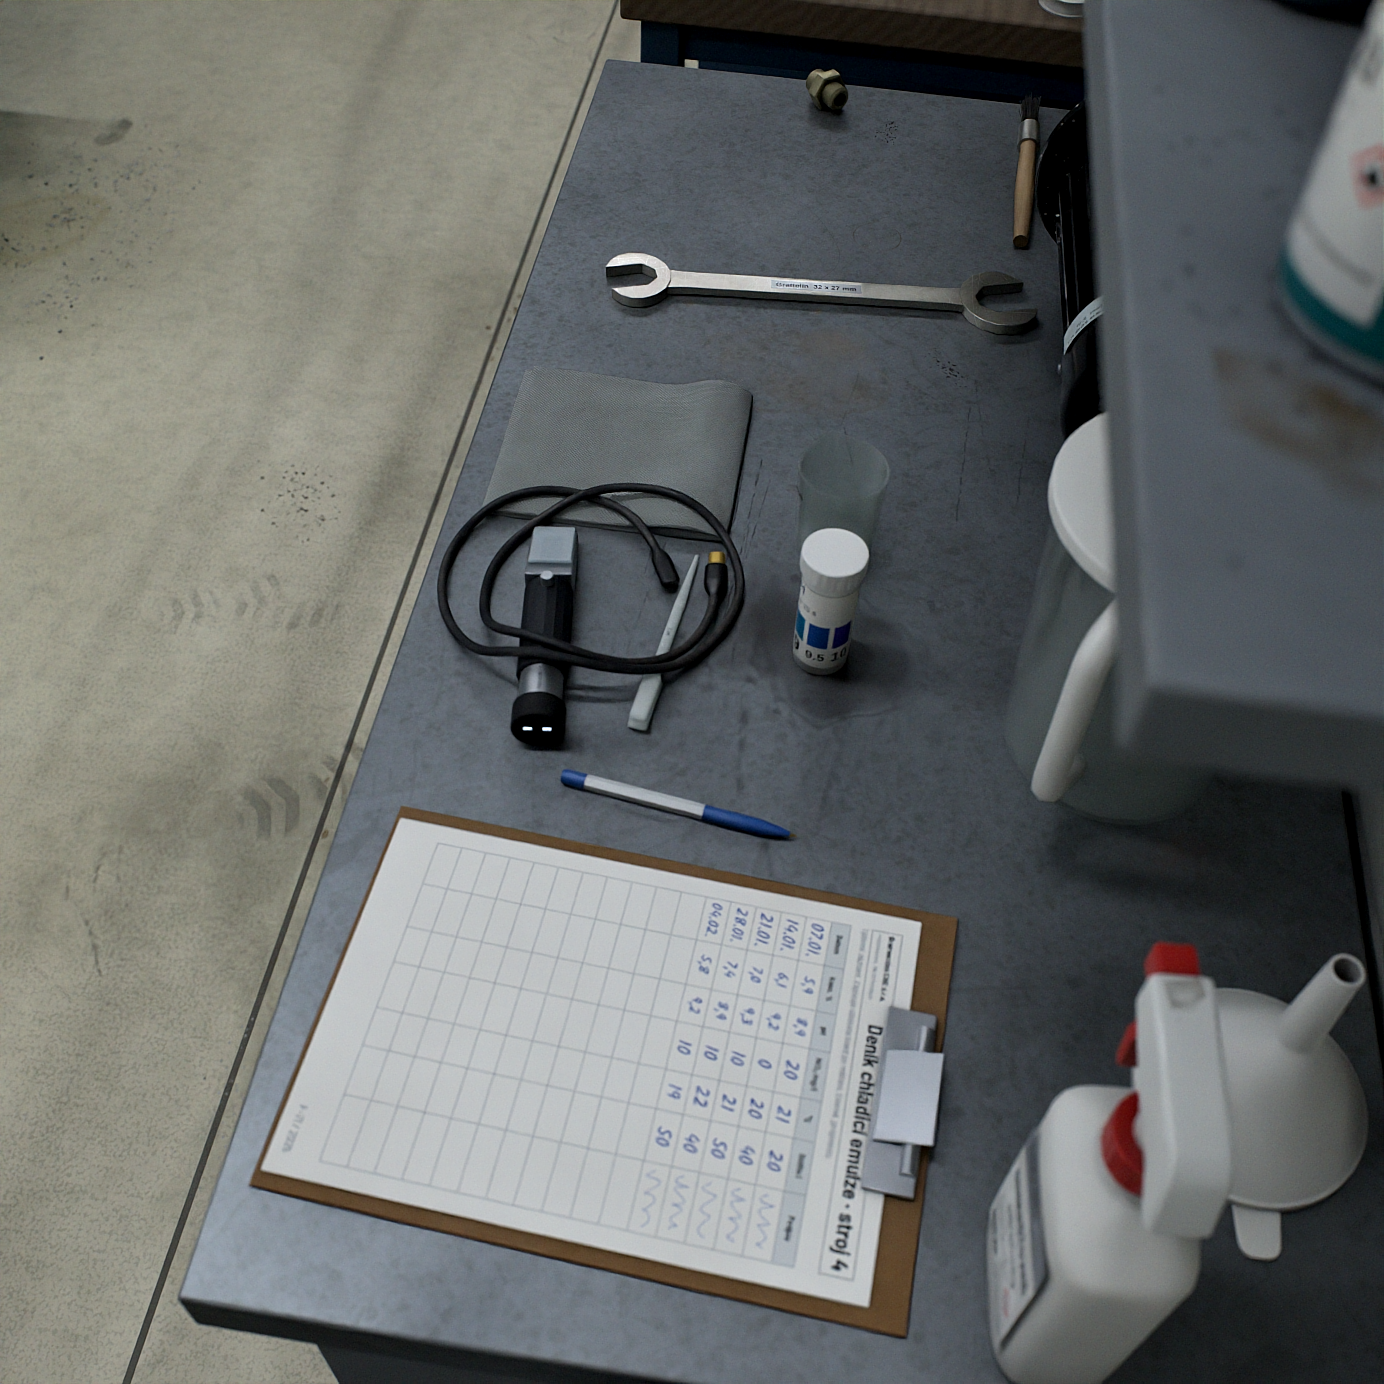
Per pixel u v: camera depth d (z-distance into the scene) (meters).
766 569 0.989
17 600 2.085
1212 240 0.380
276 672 2.021
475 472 1.037
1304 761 0.299
